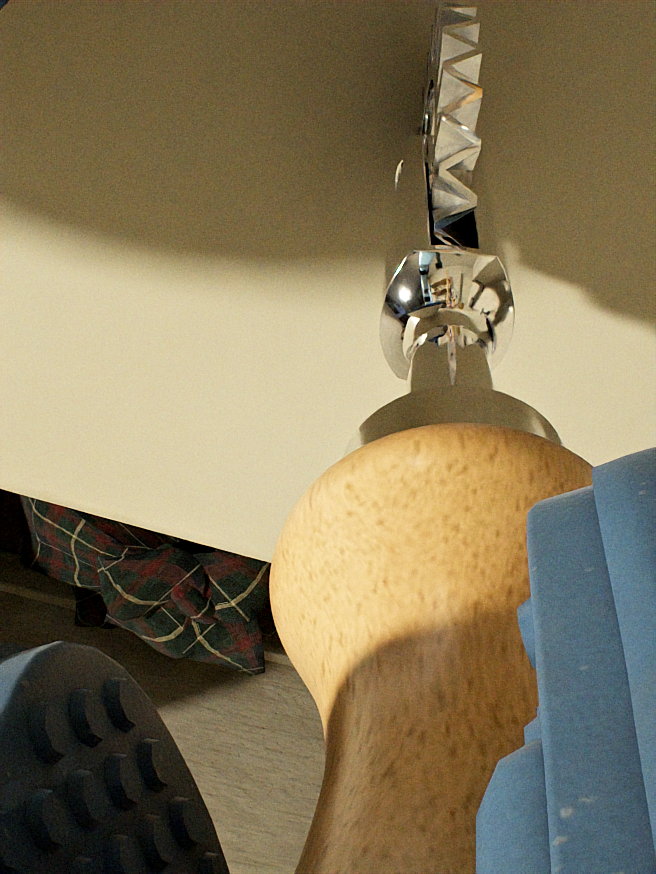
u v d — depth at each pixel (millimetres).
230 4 158
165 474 201
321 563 97
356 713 88
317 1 158
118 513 206
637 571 54
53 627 1332
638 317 184
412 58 162
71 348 188
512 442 97
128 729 76
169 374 191
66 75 164
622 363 188
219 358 189
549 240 177
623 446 197
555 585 57
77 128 168
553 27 159
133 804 73
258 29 160
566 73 163
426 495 94
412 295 129
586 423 194
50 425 196
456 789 77
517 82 164
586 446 197
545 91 164
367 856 75
